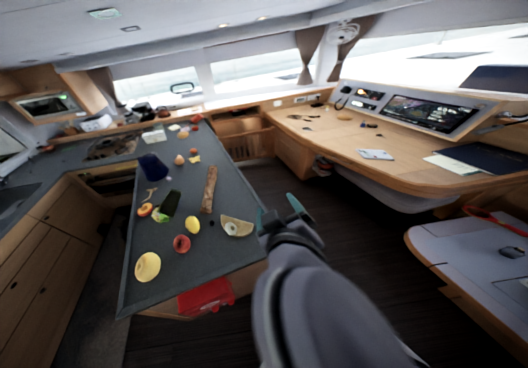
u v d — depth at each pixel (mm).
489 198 935
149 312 560
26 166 1449
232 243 599
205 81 1988
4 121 1488
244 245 587
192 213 740
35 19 439
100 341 887
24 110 1543
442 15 992
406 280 901
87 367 816
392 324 780
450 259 742
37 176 1262
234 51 1759
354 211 1277
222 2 599
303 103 1866
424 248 791
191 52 1775
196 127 1500
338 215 1270
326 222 1239
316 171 1438
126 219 1562
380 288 890
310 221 248
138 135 1634
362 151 1032
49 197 1098
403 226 1131
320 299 120
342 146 1129
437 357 688
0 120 1478
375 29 1298
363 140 1148
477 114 874
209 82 2001
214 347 808
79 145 1674
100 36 765
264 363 116
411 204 917
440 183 775
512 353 653
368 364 94
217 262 554
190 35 1259
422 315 789
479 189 772
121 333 900
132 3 454
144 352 831
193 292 527
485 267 702
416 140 1059
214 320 888
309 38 1599
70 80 1482
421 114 1069
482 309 618
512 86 1095
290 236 203
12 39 569
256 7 773
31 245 923
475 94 912
